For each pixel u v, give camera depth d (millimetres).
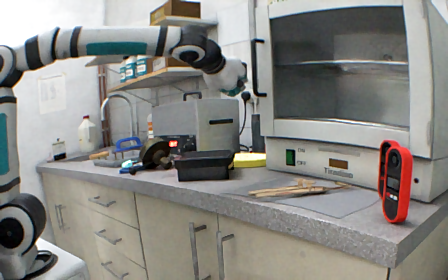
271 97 723
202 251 820
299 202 572
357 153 653
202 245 811
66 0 1416
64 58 465
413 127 520
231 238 710
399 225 470
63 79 1752
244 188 674
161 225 921
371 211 529
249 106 1241
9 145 490
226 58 617
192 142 966
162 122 1036
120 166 1112
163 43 492
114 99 1992
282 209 540
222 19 1113
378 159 623
